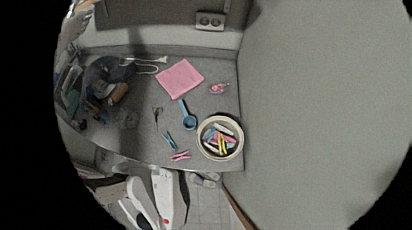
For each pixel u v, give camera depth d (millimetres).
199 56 593
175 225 356
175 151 319
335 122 89
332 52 99
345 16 77
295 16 161
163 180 529
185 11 411
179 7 392
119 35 416
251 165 288
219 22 450
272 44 242
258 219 172
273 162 187
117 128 290
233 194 446
